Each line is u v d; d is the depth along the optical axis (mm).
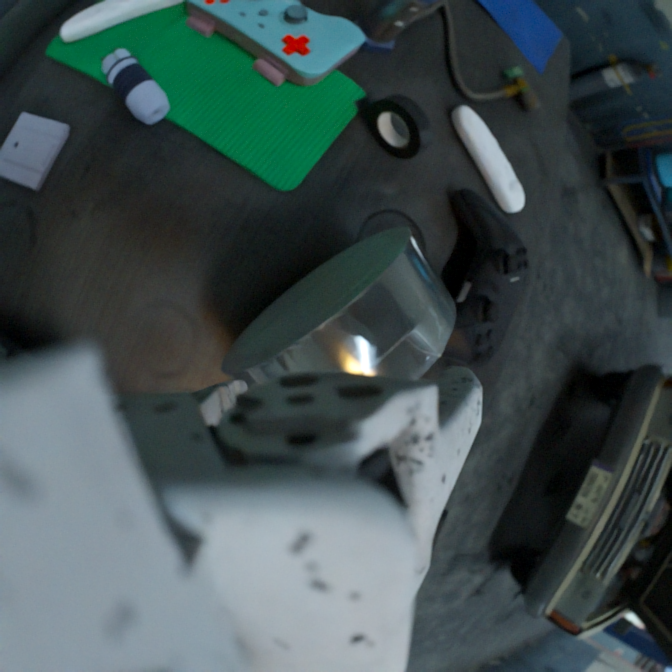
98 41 165
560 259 1717
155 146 211
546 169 364
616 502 1214
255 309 256
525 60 344
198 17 184
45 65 150
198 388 246
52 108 167
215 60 211
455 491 1589
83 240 201
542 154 359
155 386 234
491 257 279
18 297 184
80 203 196
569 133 1727
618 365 2221
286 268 260
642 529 1065
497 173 303
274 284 259
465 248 320
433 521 54
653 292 2544
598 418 2164
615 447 1252
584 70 1327
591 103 1553
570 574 1141
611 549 1043
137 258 219
